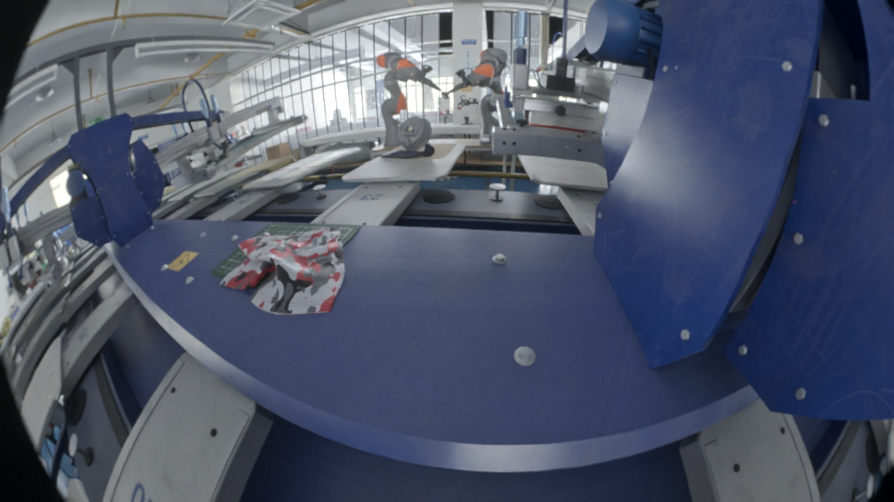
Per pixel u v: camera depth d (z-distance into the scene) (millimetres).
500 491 212
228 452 104
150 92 2077
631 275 252
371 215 615
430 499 200
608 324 247
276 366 182
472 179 3628
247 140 1450
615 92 361
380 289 305
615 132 387
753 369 89
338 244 392
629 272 257
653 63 242
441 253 381
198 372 168
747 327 110
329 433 149
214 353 169
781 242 84
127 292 215
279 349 202
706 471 89
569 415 160
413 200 852
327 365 198
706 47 118
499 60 1501
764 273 119
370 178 843
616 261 294
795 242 68
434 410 171
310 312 256
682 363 179
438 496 205
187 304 218
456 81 4103
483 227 720
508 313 273
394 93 1659
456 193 912
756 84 74
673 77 180
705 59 124
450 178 3674
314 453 230
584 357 212
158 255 321
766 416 93
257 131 1503
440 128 3589
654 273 205
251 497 121
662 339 175
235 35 2598
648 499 148
